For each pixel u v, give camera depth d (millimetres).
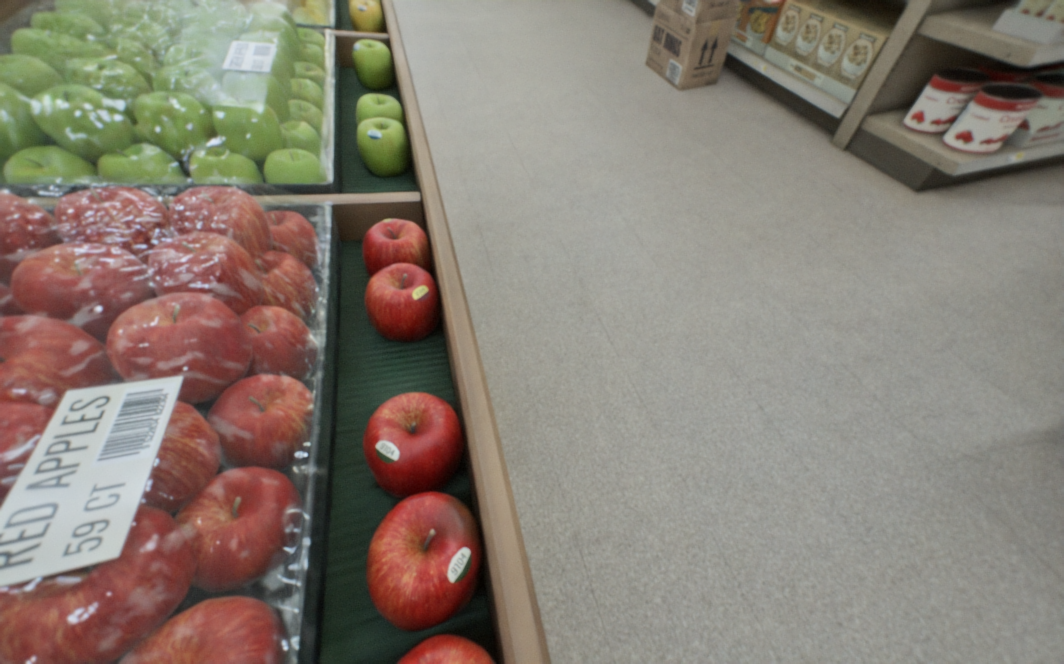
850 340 1437
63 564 213
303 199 535
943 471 1165
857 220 1838
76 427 255
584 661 913
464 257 1749
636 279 1645
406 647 300
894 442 1213
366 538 340
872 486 1138
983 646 944
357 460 379
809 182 2031
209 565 270
